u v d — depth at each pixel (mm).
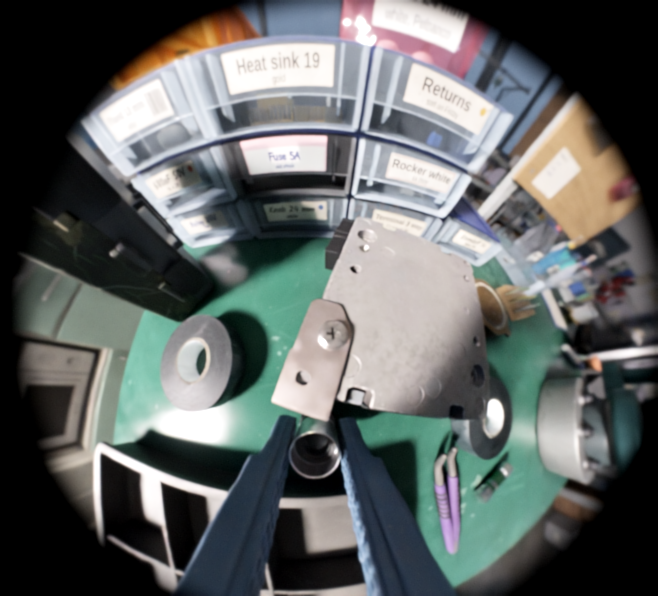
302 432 53
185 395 64
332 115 63
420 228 129
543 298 188
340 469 73
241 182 89
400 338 61
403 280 74
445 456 65
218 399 68
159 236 52
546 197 115
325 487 57
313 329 57
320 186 105
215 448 67
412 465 75
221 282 120
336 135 131
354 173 92
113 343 303
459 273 84
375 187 116
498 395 81
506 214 1595
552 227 131
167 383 64
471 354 60
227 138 55
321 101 89
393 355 57
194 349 86
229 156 65
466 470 70
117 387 291
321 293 124
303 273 130
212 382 71
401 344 60
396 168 79
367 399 55
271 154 66
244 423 78
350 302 65
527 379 107
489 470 68
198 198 99
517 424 85
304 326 57
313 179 117
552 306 180
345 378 52
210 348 79
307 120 66
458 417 50
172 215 88
